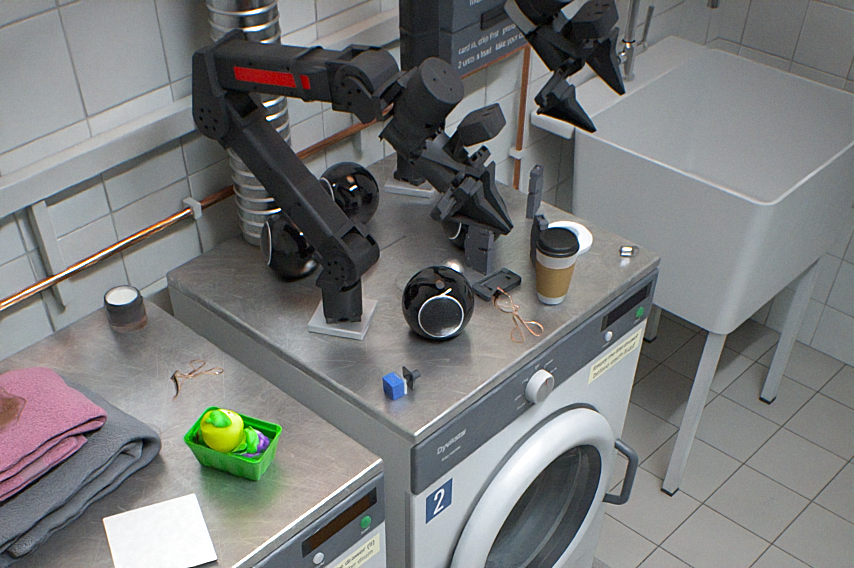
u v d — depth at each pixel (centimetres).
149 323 152.2
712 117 247.7
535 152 231.0
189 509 125.3
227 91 131.4
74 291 157.2
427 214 171.5
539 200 170.8
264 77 126.1
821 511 254.1
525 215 170.8
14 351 154.9
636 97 226.1
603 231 167.1
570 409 170.6
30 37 130.7
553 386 157.8
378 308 153.8
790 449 269.3
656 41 243.9
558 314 152.0
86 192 149.3
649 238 216.6
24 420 120.6
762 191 248.4
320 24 164.9
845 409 279.6
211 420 121.3
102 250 153.7
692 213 204.5
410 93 115.8
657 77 229.1
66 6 132.1
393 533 155.0
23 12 128.4
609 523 252.6
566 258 146.1
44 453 120.6
